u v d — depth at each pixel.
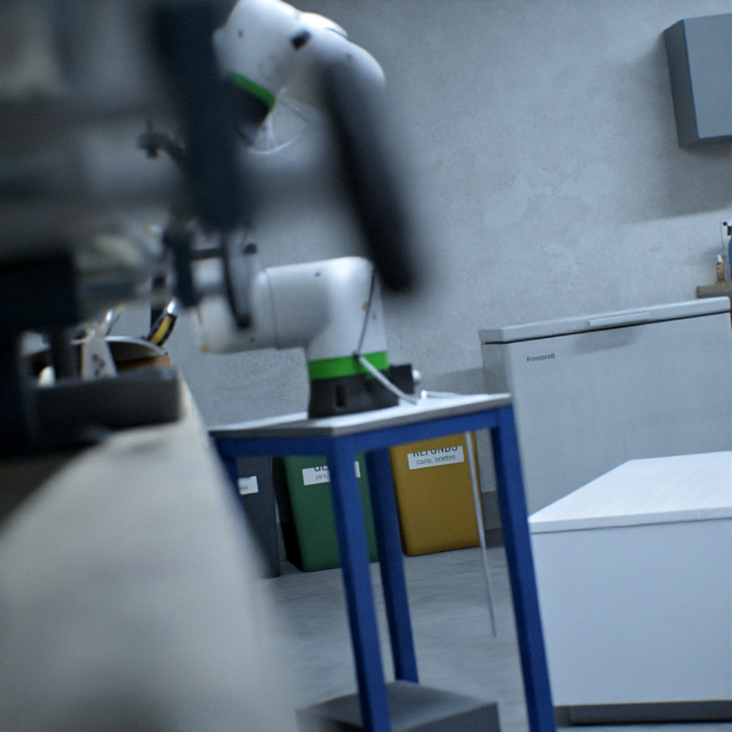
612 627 3.591
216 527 0.573
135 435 1.244
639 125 7.052
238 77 0.359
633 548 3.559
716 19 6.805
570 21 7.011
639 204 7.057
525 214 7.000
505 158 6.987
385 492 2.970
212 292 1.178
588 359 6.423
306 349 2.702
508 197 6.990
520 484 2.637
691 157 7.081
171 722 0.285
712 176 7.093
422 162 6.946
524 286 7.004
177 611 0.406
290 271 2.679
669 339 6.460
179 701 0.304
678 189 7.076
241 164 0.359
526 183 6.999
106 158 6.793
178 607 0.412
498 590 5.513
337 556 6.484
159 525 0.604
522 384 6.394
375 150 0.383
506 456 2.625
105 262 1.350
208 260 2.638
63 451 1.127
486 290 6.985
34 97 0.445
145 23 0.358
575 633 3.624
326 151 0.391
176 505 0.670
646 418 6.453
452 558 6.343
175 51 0.357
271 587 6.237
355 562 2.472
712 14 7.083
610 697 3.605
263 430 2.649
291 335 2.666
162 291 1.177
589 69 7.024
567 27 7.010
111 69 6.791
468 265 6.975
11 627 0.417
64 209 0.380
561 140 7.014
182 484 0.764
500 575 5.805
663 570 3.538
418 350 6.955
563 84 7.011
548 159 7.008
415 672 2.986
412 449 6.495
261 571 6.452
